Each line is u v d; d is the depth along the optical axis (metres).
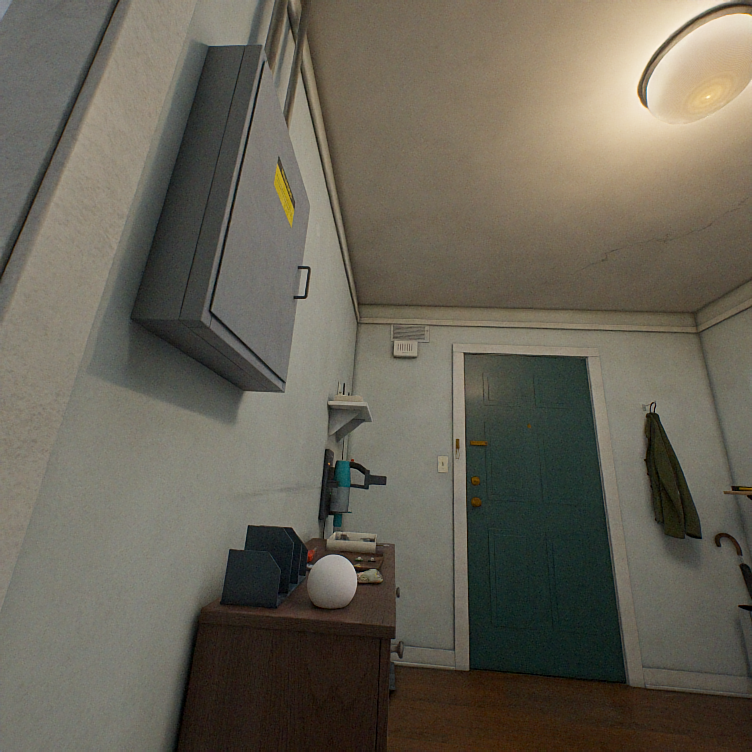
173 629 0.568
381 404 2.621
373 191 1.762
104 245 0.387
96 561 0.415
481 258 2.219
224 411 0.708
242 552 0.680
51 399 0.335
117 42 0.394
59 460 0.364
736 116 1.326
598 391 2.549
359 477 2.473
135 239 0.455
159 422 0.515
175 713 0.583
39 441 0.325
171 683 0.569
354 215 1.927
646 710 1.809
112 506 0.435
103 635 0.429
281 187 0.702
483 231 1.988
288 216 0.751
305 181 1.215
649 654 2.087
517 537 2.306
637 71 1.206
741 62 1.048
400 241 2.109
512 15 1.083
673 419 2.481
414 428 2.556
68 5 0.405
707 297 2.491
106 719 0.439
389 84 1.289
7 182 0.328
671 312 2.714
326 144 1.508
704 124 1.361
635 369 2.601
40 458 0.326
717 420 2.463
